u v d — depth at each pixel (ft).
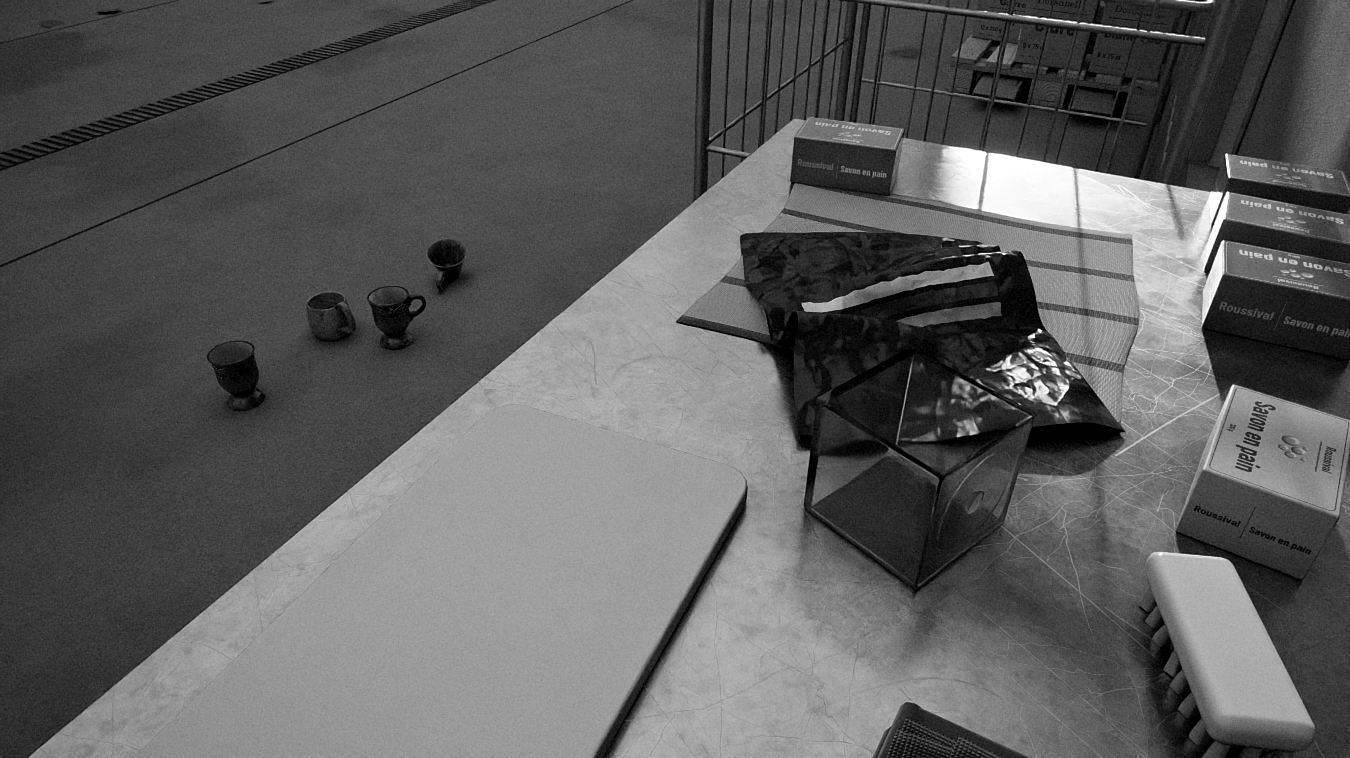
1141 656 1.427
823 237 2.536
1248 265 2.180
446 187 9.783
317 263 8.359
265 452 6.177
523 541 1.556
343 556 1.523
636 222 9.149
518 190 9.745
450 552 1.533
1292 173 2.649
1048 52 11.964
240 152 10.504
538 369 2.045
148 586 5.204
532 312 7.708
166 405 6.587
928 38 14.871
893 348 2.006
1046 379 1.974
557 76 12.971
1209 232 2.662
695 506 1.633
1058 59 11.951
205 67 13.087
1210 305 2.192
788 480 1.752
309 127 11.189
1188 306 2.312
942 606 1.504
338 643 1.378
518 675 1.336
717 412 1.925
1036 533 1.645
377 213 9.236
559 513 1.613
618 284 2.364
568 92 12.405
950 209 2.760
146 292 7.891
